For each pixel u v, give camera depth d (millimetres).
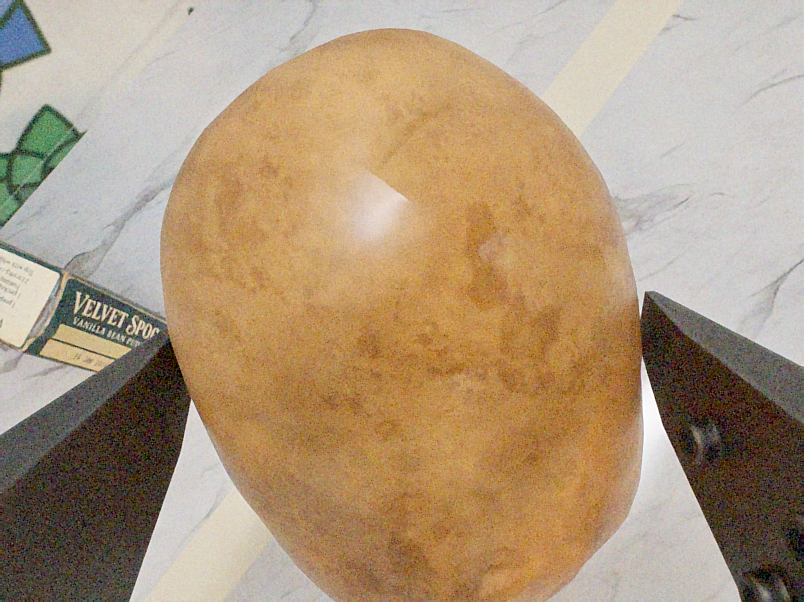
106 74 356
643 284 277
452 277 73
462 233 73
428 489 82
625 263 88
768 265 269
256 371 81
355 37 81
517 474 84
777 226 274
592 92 311
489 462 82
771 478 72
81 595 78
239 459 90
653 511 247
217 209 78
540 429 82
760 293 266
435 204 73
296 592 263
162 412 95
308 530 90
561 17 329
